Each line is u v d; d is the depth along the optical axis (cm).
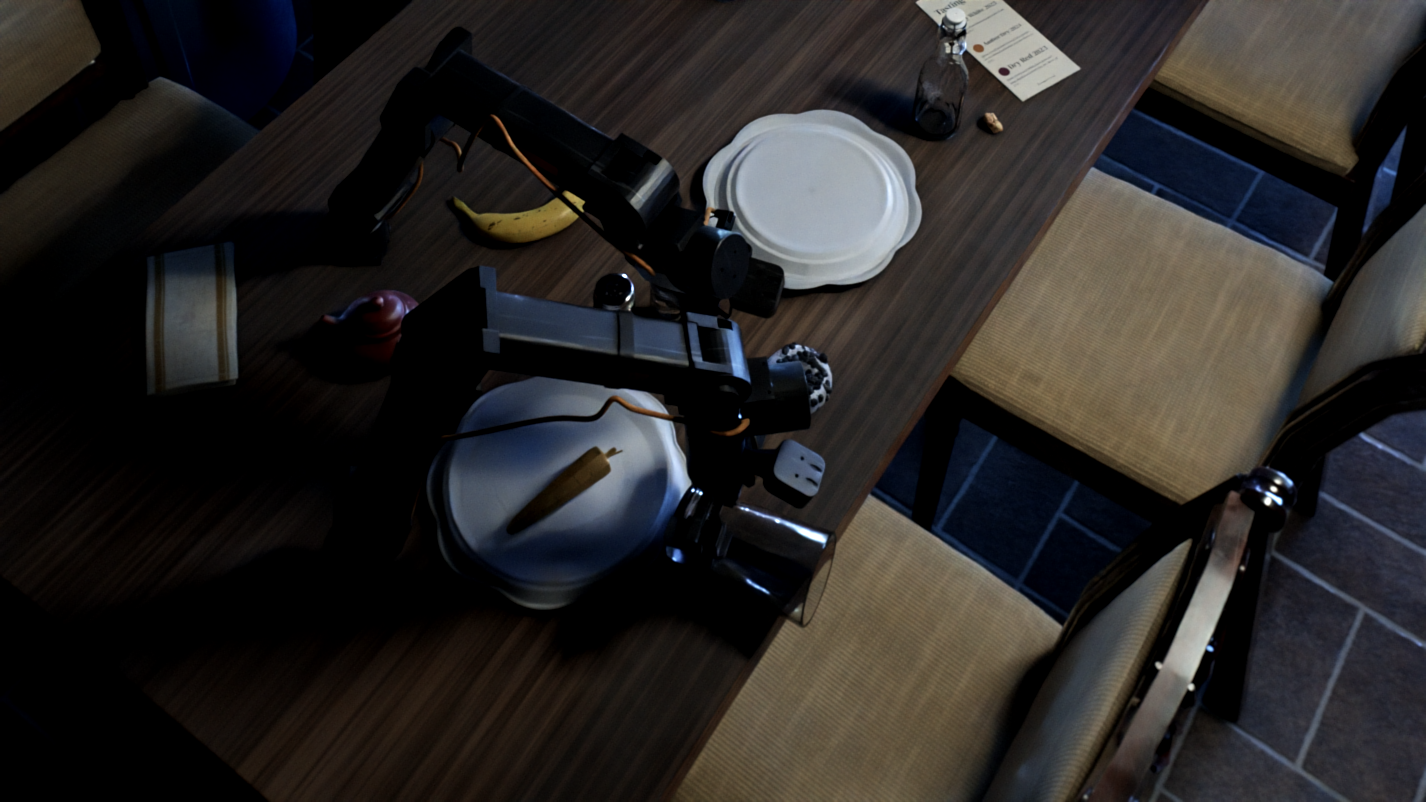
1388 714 240.2
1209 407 216.6
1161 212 238.3
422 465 152.7
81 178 239.1
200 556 171.8
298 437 180.7
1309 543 256.4
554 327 143.8
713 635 166.6
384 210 185.4
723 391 148.9
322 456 179.2
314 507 175.3
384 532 159.7
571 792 157.0
